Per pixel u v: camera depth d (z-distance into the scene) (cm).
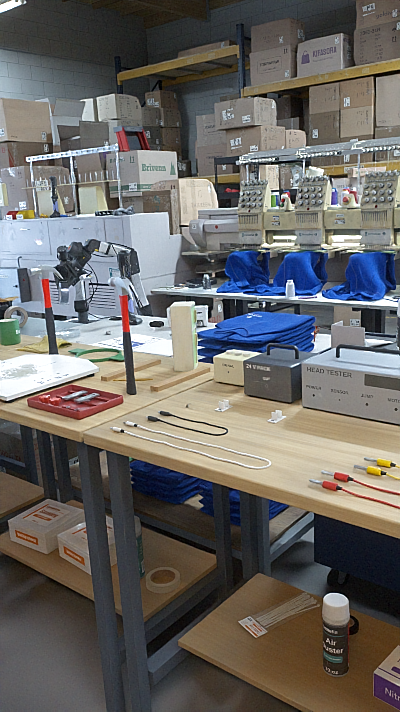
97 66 1033.8
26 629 221.0
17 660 206.1
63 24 973.9
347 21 881.2
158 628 189.7
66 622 223.5
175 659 176.4
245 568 207.1
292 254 443.1
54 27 962.2
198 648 175.0
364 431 141.4
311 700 154.9
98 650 208.6
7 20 901.0
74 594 239.2
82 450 159.4
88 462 159.2
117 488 153.8
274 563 251.9
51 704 187.1
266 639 177.0
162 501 261.2
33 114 677.0
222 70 1003.8
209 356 215.2
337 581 231.1
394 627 178.9
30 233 549.0
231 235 498.3
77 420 159.3
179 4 959.8
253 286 470.4
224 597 199.5
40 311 568.1
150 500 262.7
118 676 177.6
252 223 472.6
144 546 228.1
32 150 681.6
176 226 536.8
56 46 968.8
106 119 786.7
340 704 153.2
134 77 993.0
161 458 135.1
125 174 617.9
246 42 987.3
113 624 173.4
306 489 115.5
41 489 278.7
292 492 114.9
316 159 831.7
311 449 133.2
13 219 570.3
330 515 110.5
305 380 156.1
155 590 200.5
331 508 110.1
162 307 509.3
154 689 190.6
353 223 423.9
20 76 927.6
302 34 848.0
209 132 931.0
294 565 249.8
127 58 1081.1
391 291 420.5
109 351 231.0
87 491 162.1
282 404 162.5
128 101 787.0
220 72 1006.9
